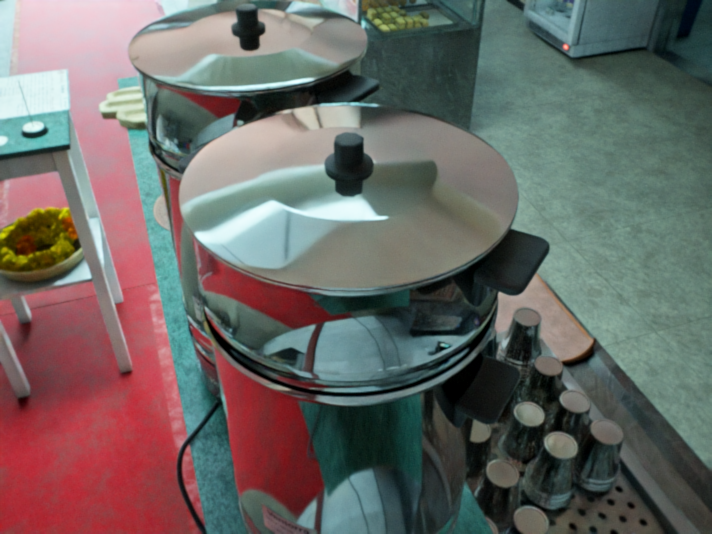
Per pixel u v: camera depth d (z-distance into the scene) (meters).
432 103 3.515
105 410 2.300
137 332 2.586
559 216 3.181
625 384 1.295
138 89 1.587
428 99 3.493
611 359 1.345
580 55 4.546
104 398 2.340
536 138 3.752
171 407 2.310
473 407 0.502
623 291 2.776
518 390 1.116
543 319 1.442
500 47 4.744
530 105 4.060
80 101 4.084
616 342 2.554
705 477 1.140
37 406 2.313
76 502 2.035
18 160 1.850
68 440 2.207
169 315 1.031
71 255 2.261
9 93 2.083
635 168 3.511
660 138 3.754
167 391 2.364
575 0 4.328
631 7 4.451
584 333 1.386
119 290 2.669
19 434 2.224
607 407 1.273
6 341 2.186
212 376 0.864
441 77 3.440
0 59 4.573
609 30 4.503
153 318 2.644
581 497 0.966
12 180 3.407
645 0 4.455
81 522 1.986
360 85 0.634
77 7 5.344
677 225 3.128
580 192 3.338
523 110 4.010
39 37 4.864
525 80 4.329
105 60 4.553
